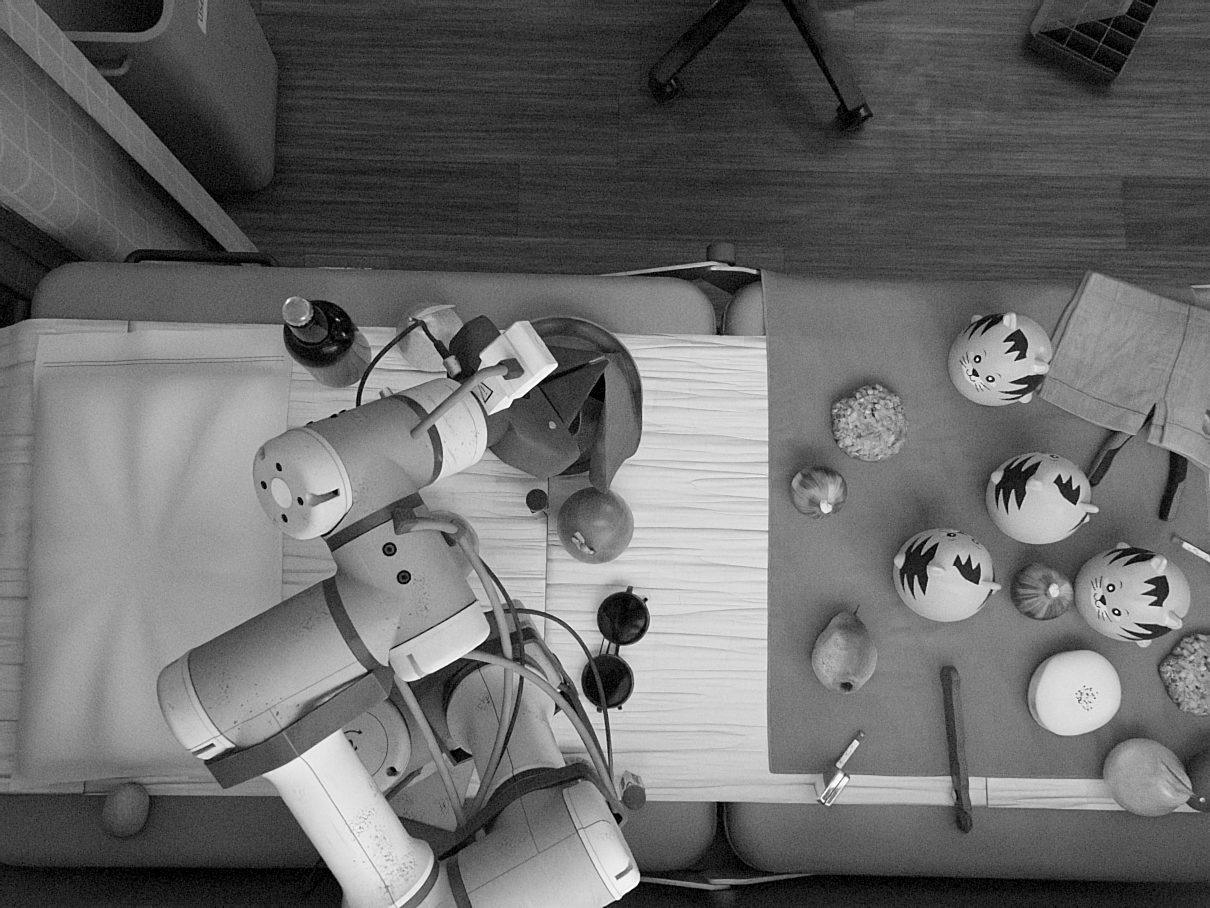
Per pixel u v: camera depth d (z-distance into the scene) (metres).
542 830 0.638
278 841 1.017
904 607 1.061
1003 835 1.032
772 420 1.089
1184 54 2.043
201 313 1.098
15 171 1.061
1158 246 1.980
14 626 1.040
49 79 1.163
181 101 1.592
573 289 1.112
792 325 1.108
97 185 1.249
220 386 1.035
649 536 1.068
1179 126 2.019
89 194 1.223
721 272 1.127
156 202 1.436
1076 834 1.034
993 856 1.029
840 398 1.094
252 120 1.819
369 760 0.814
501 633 0.670
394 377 1.088
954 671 1.019
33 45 1.043
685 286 1.119
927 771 1.036
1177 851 1.034
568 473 1.054
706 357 1.100
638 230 1.964
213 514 0.996
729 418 1.091
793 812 1.031
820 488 1.022
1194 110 2.025
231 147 1.769
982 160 2.000
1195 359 1.082
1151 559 0.970
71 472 0.993
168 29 1.430
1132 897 1.194
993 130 2.010
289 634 0.567
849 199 1.982
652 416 1.088
